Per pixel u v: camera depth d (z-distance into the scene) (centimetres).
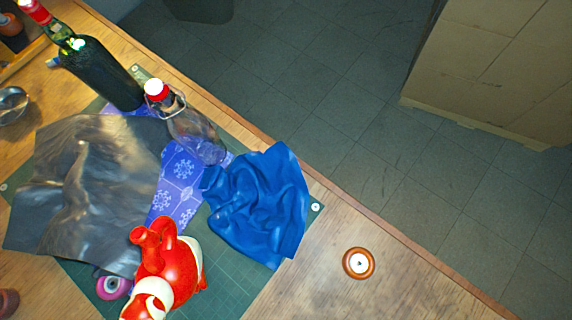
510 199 144.5
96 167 59.2
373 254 55.7
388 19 189.7
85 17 83.6
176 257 47.1
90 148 60.2
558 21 91.8
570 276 130.9
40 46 79.4
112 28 81.4
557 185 145.2
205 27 198.7
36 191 59.3
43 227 61.2
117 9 194.8
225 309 53.9
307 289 54.4
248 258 56.8
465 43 112.7
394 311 52.1
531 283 131.1
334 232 57.6
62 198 61.9
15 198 57.5
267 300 54.2
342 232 57.5
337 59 181.5
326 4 198.1
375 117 165.6
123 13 206.2
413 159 155.3
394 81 173.0
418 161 154.7
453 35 111.9
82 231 51.3
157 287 42.7
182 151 65.5
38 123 71.9
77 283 57.5
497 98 130.0
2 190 65.8
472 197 146.2
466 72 124.7
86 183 56.1
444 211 144.8
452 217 143.5
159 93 40.7
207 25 199.2
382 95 170.3
